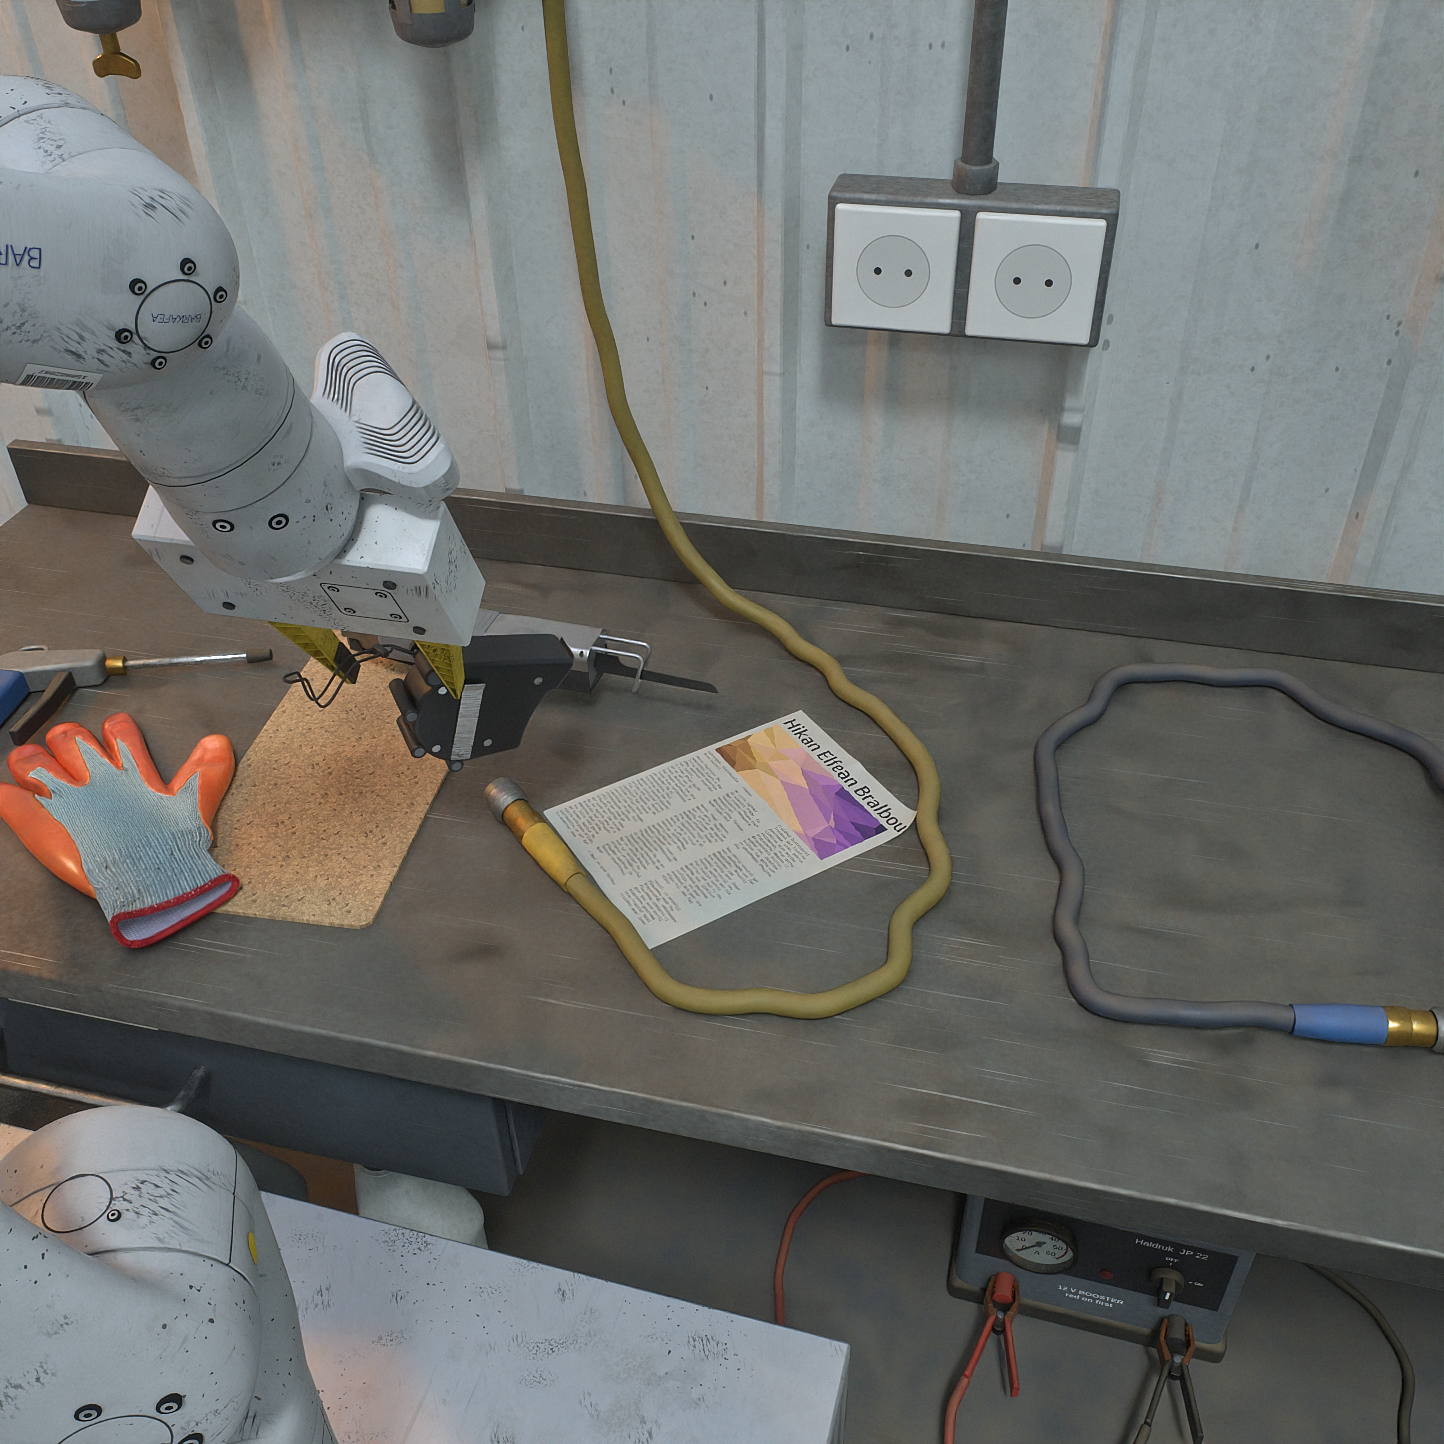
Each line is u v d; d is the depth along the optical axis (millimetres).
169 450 506
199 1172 480
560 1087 780
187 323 437
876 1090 767
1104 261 929
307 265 1151
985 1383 1303
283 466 543
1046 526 1109
